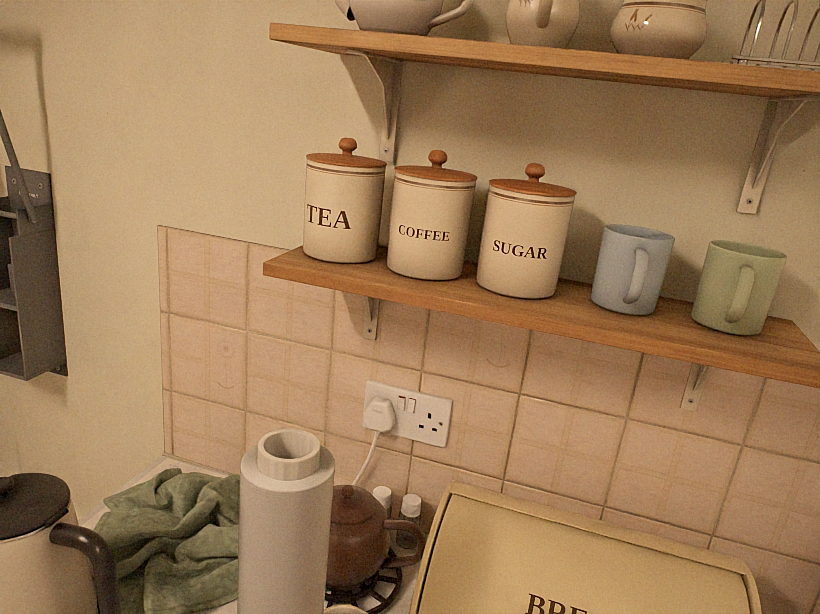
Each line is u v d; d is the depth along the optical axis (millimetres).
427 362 970
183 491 1002
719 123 760
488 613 754
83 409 1238
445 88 846
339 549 849
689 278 824
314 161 781
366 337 982
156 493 1028
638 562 779
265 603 553
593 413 912
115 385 1193
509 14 679
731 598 740
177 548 919
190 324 1086
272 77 915
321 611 595
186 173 1007
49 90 1039
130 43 968
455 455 1004
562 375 910
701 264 814
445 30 824
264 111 934
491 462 987
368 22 710
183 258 1050
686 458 890
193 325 1085
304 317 1013
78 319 1171
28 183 1106
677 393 867
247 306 1041
